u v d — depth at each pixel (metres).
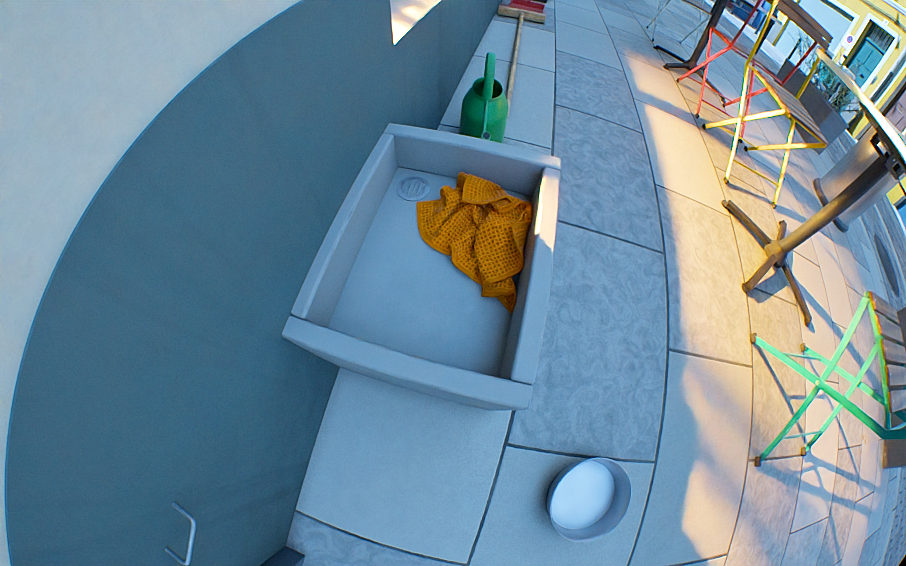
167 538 0.170
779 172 1.089
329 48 0.317
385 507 0.538
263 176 0.293
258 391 0.363
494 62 0.730
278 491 0.441
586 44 1.449
